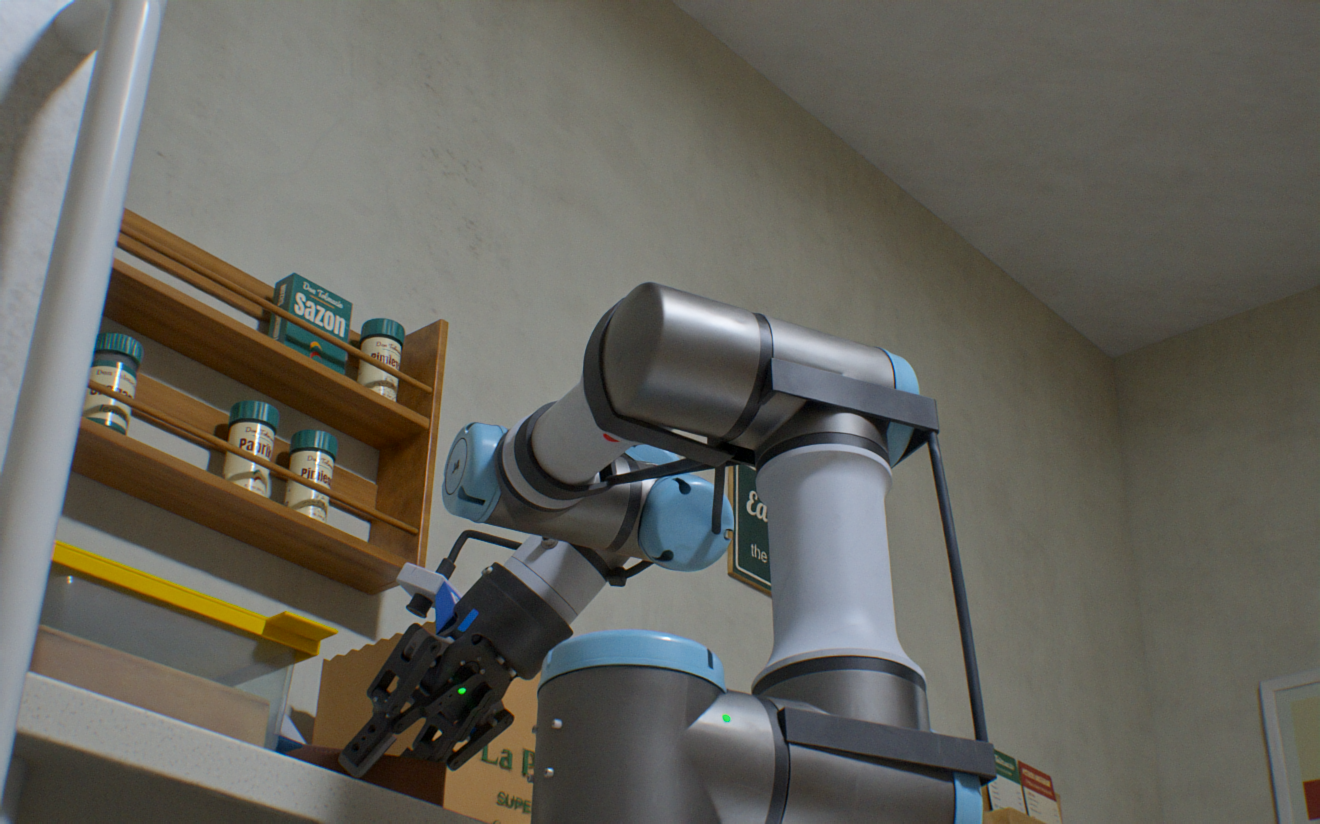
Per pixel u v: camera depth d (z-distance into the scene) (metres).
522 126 2.344
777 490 0.996
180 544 1.725
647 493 1.189
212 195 1.894
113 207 0.710
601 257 2.388
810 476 0.985
